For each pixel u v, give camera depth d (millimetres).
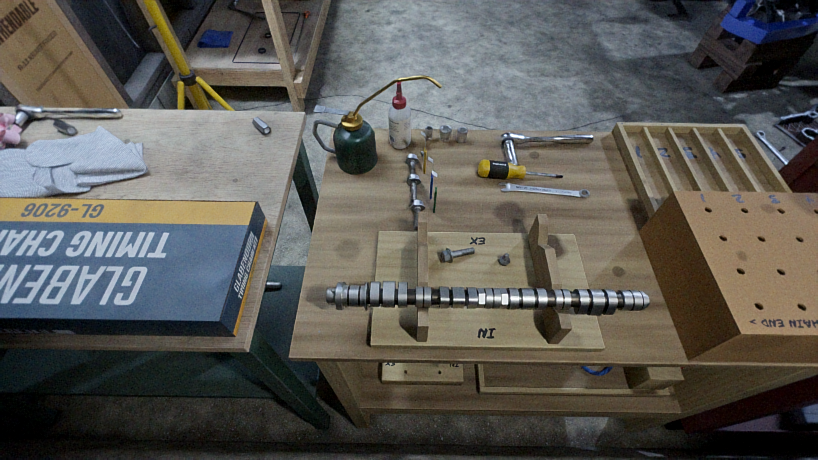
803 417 1072
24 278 542
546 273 588
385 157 817
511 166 769
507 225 721
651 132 856
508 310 607
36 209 608
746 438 1206
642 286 653
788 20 1772
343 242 696
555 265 582
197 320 510
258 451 1039
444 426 1217
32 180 693
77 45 1392
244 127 806
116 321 513
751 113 2088
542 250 608
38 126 802
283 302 1189
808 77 2278
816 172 751
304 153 891
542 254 607
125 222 596
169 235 583
